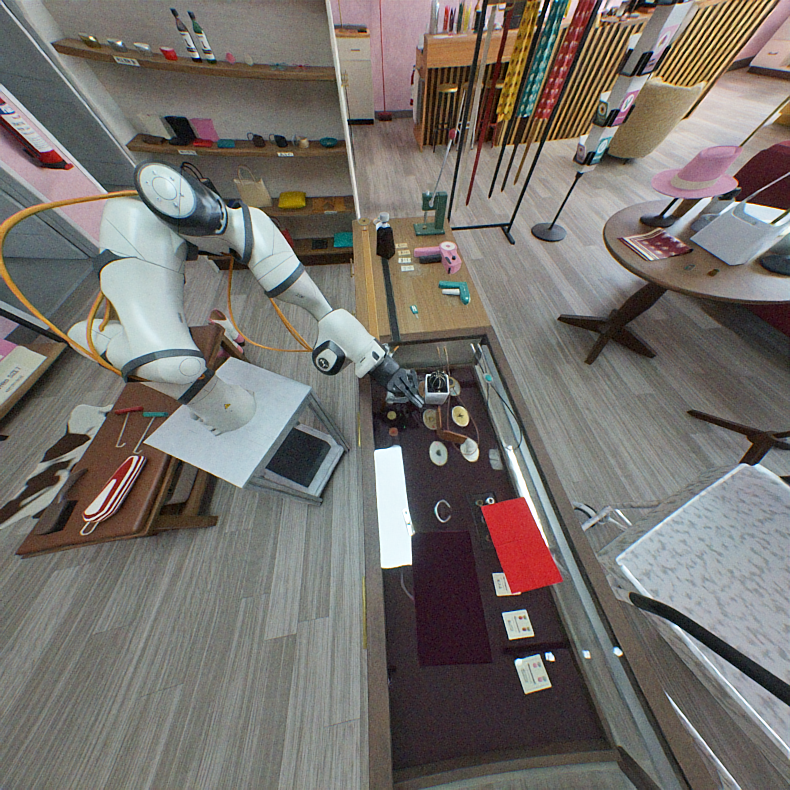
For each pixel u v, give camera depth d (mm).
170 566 1311
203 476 1381
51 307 2275
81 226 2497
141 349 493
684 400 1800
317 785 992
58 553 1359
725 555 760
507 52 3581
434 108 4068
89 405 1789
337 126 1978
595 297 2371
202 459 766
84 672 1151
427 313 993
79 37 1674
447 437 698
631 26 3652
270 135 1910
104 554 1347
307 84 1809
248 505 1447
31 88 2866
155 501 1076
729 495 841
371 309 1002
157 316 511
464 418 986
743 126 4182
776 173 1875
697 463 1576
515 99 2018
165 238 501
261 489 821
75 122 3033
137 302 493
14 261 2575
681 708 1096
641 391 1838
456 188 3582
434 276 1117
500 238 2915
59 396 1827
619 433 1671
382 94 4840
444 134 4308
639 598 621
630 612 1221
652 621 668
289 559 1313
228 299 606
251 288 2456
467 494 839
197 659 1146
